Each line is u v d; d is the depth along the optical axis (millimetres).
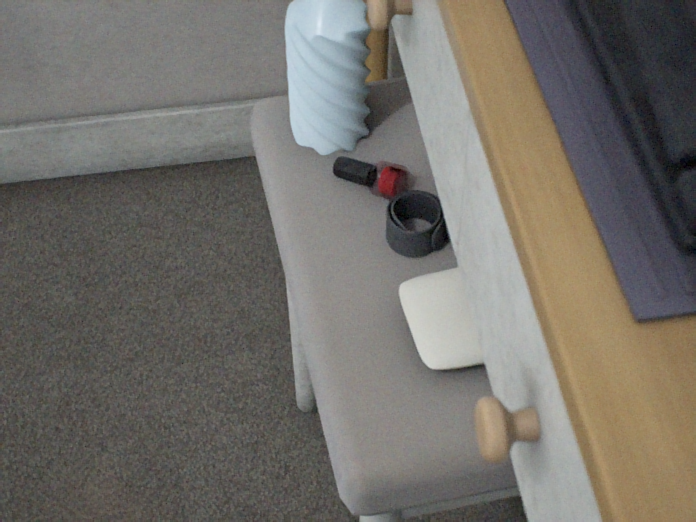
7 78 1561
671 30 592
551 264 575
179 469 1376
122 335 1502
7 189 1669
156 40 1551
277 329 1505
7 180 1671
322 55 975
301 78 1011
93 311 1527
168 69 1588
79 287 1553
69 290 1550
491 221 683
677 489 495
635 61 642
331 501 1347
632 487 496
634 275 565
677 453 506
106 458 1386
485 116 644
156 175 1684
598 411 520
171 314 1523
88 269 1573
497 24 693
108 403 1436
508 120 640
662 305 553
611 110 638
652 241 579
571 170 616
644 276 565
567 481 581
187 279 1560
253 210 1639
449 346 889
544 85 653
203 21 1540
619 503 491
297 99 1029
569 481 577
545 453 619
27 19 1499
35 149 1637
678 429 514
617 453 506
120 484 1364
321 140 1051
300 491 1356
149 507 1344
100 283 1557
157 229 1618
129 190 1666
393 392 893
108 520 1334
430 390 894
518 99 651
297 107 1031
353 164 1020
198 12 1528
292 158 1055
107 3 1499
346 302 949
